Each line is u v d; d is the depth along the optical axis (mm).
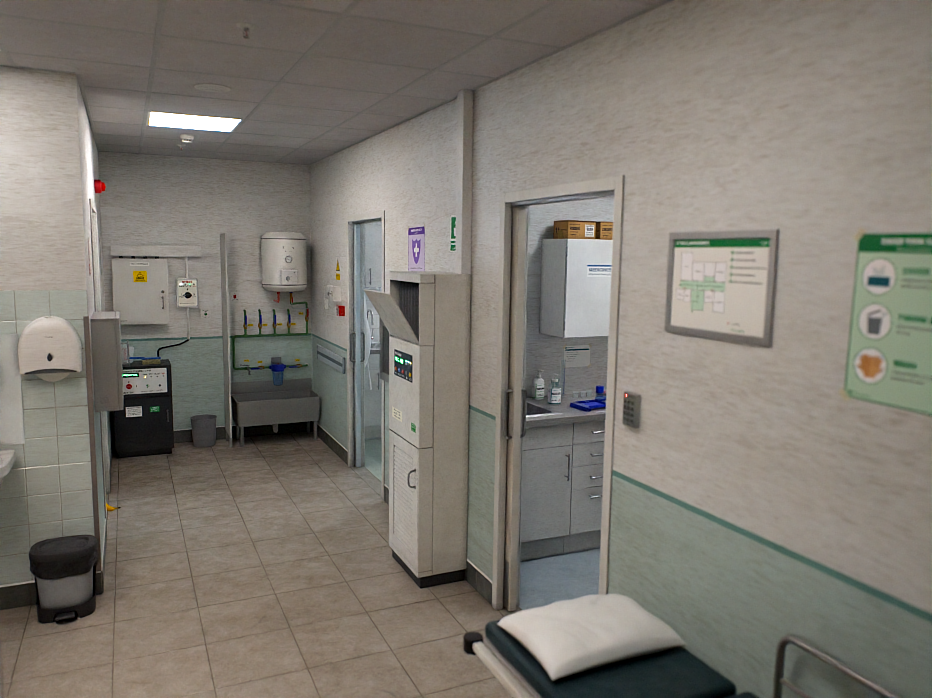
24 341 3574
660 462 2611
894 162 1776
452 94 3974
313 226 7248
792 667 2116
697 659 2299
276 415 7037
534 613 2427
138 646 3446
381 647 3469
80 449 3836
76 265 3726
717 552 2371
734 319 2259
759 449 2195
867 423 1869
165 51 3197
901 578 1802
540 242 4835
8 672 3219
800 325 2044
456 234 3984
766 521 2182
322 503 5442
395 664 3327
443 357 3957
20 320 3654
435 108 4338
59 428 3784
